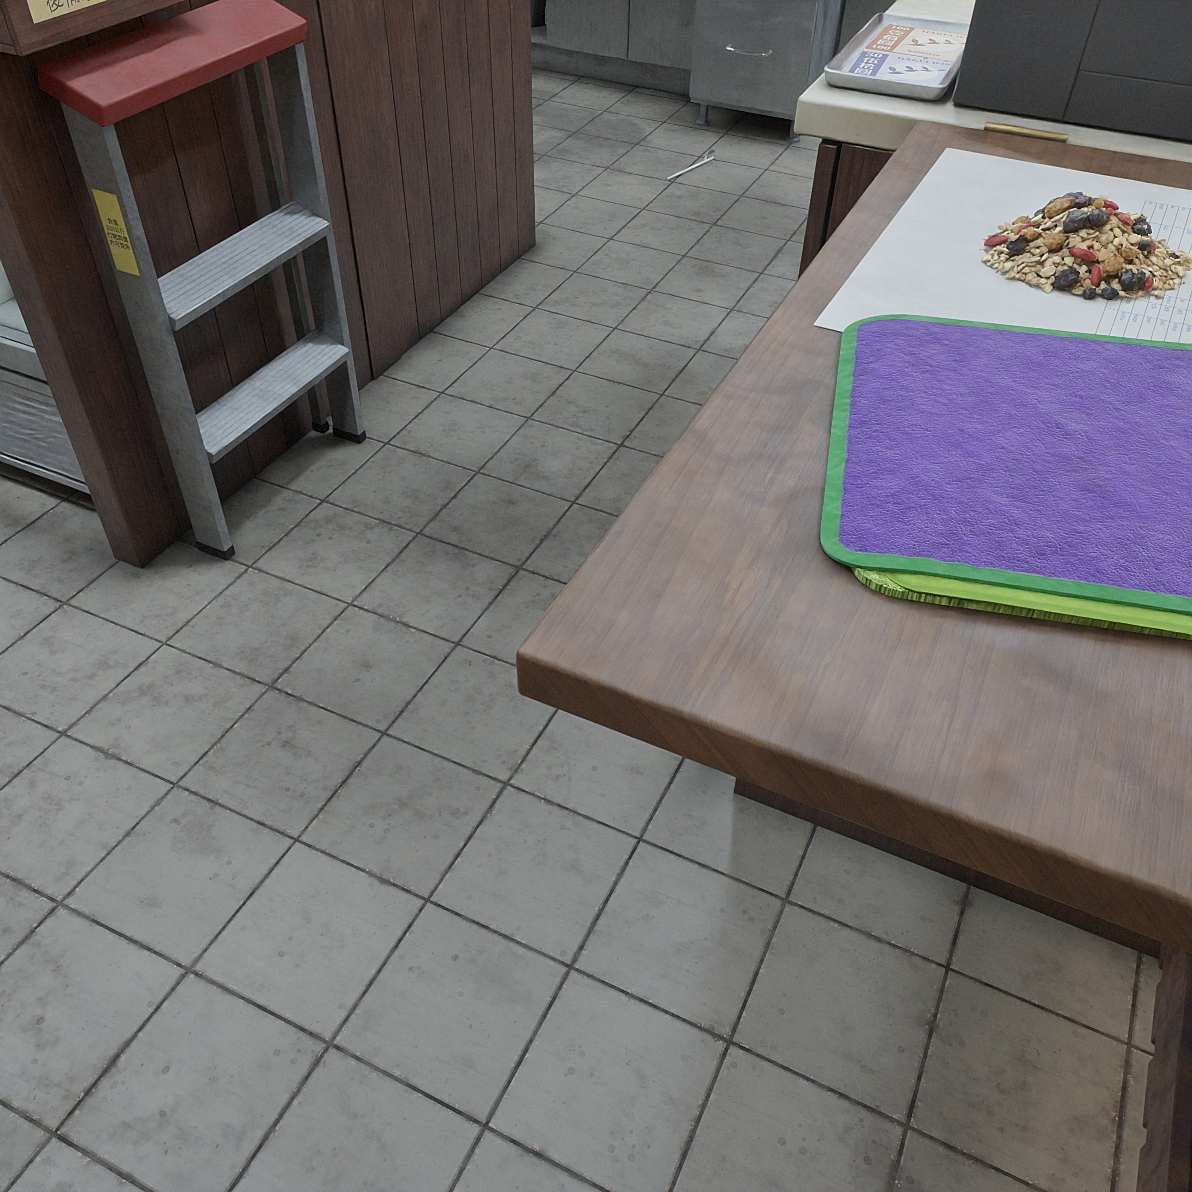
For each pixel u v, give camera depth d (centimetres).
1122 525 47.4
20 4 123.6
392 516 191.8
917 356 57.7
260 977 128.3
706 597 45.0
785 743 39.3
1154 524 47.5
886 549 46.1
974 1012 126.6
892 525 47.3
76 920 133.5
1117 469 50.4
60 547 184.3
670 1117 117.3
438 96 215.2
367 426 212.2
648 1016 125.4
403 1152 114.4
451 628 171.4
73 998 126.3
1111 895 36.2
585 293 253.5
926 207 73.4
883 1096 119.4
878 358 57.6
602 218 283.6
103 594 176.0
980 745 39.4
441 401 219.1
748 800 147.9
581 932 133.0
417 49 204.7
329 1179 112.5
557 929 133.3
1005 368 56.8
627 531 48.0
